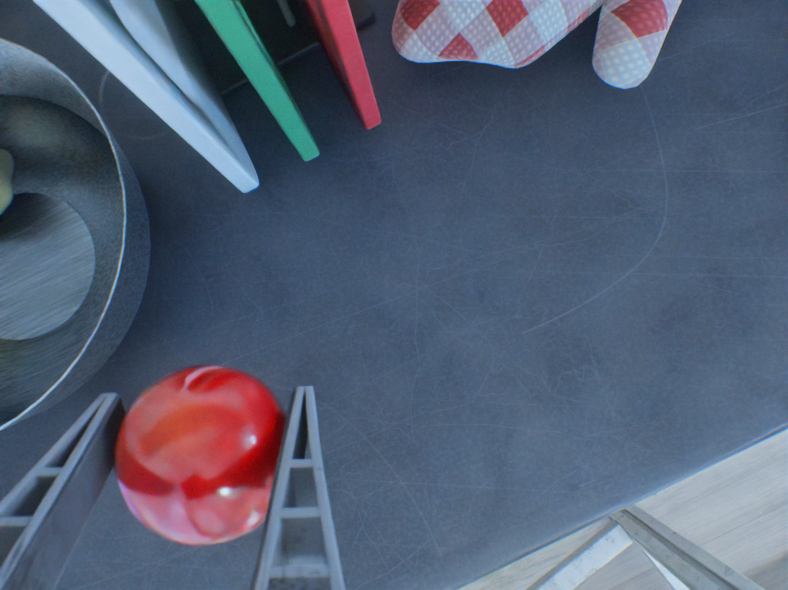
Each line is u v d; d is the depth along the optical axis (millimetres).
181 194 390
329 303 372
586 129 370
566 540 1198
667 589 1170
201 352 375
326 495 131
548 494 346
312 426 150
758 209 355
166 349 378
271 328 373
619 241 360
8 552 132
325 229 378
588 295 358
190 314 379
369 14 387
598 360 352
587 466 346
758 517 1171
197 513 143
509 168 372
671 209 359
